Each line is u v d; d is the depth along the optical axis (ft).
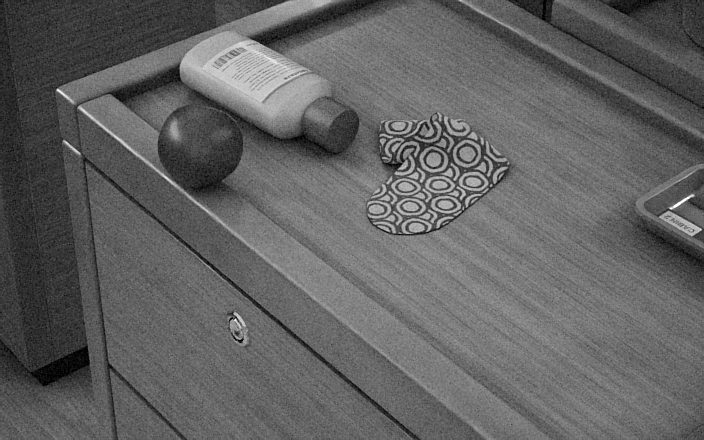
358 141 4.295
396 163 4.194
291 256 3.810
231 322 4.079
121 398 4.927
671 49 4.456
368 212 4.029
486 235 3.963
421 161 4.169
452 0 4.865
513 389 3.513
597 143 4.294
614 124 4.369
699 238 3.920
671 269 3.858
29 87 6.880
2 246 7.311
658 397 3.496
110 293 4.673
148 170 4.130
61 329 7.685
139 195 4.233
